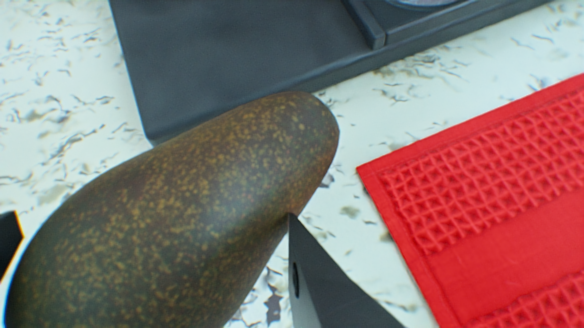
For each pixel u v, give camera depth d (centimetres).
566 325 19.5
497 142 23.8
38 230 11.7
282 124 11.8
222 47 26.1
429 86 26.2
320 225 22.9
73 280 10.2
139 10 28.1
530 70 26.1
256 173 11.5
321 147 12.5
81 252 10.4
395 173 23.5
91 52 29.8
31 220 24.5
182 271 10.5
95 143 26.4
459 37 27.7
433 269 21.1
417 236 21.9
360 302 8.1
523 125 24.2
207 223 10.8
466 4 24.5
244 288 12.3
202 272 10.8
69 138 26.8
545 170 22.9
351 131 25.3
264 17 26.9
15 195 25.3
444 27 25.7
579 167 22.8
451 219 22.1
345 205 23.3
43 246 10.9
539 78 25.8
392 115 25.5
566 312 19.7
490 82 26.0
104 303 10.1
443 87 26.1
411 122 25.2
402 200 22.8
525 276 20.6
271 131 11.7
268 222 11.9
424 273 21.0
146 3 28.4
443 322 20.0
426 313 20.5
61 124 27.3
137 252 10.4
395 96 26.1
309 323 8.6
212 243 10.8
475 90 25.8
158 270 10.4
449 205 22.5
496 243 21.4
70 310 10.1
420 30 24.9
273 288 21.6
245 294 12.6
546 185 22.5
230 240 11.1
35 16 31.9
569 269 20.5
